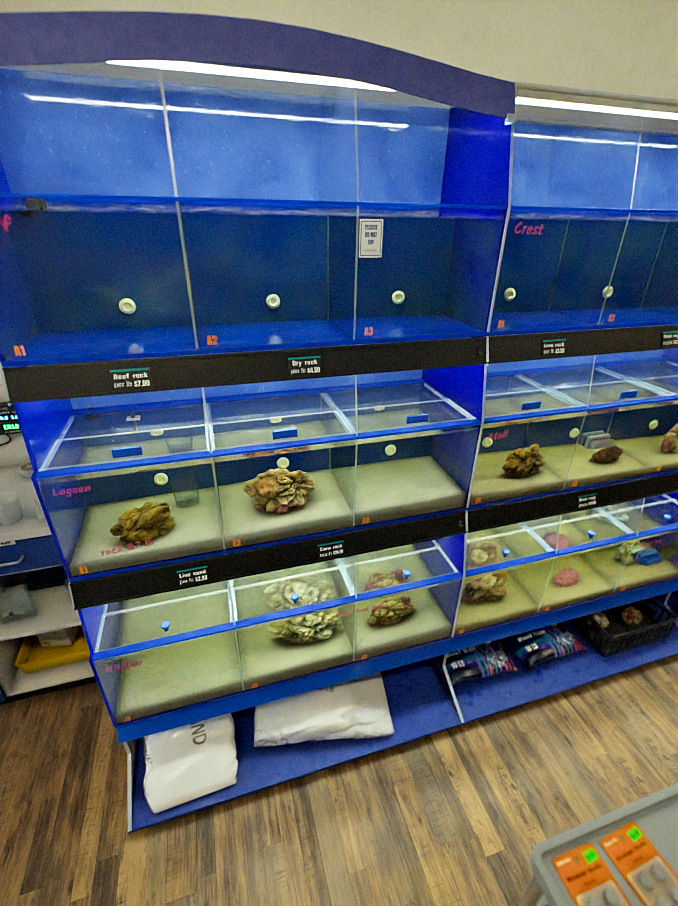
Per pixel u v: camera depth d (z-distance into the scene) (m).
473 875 1.402
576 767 1.681
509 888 1.376
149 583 1.274
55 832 1.478
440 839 1.481
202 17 0.855
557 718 1.844
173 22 0.844
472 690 1.896
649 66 1.842
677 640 2.139
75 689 1.916
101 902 1.332
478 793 1.600
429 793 1.597
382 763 1.681
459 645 1.804
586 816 1.545
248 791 1.552
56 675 1.845
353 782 1.624
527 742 1.758
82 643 1.977
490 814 1.545
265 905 1.332
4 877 1.377
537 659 1.988
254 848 1.451
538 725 1.817
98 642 1.368
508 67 1.691
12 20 0.784
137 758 1.638
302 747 1.682
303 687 1.631
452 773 1.656
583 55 1.749
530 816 1.542
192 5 1.361
